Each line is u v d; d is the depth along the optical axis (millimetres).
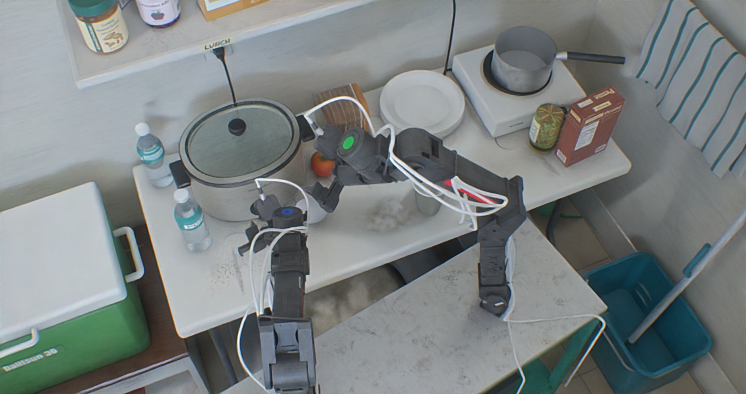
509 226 1319
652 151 2137
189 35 1365
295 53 1854
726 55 1626
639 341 2347
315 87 1983
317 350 1620
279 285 1311
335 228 1768
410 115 1928
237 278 1698
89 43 1322
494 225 1319
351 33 1875
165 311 1963
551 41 1876
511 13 2054
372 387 1567
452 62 2124
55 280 1628
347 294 2421
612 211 2460
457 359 1597
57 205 1746
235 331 2268
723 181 1883
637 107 2138
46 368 1758
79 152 1833
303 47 1849
